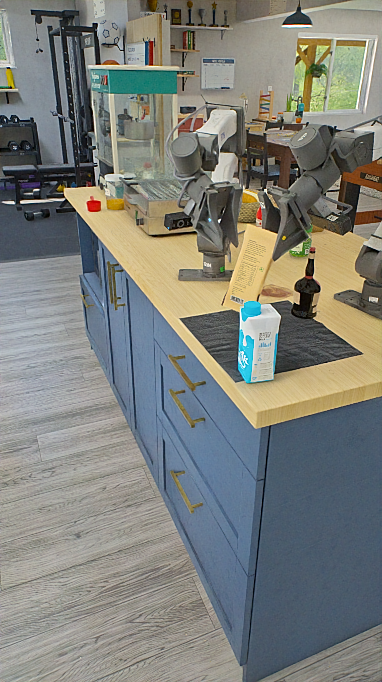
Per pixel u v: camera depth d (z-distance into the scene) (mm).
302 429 941
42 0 6245
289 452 957
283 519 1047
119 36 4736
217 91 7547
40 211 5460
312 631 1319
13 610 1486
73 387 2532
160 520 1784
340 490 1081
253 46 7462
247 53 7473
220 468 1159
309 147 902
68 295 3582
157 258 1547
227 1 7057
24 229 5042
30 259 4253
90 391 2501
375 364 990
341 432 991
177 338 1264
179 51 6872
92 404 2403
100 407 2382
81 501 1859
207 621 1461
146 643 1404
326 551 1170
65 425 2258
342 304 1249
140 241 1702
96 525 1762
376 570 1307
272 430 910
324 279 1402
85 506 1838
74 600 1514
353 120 8663
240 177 1356
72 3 6375
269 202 973
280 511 1031
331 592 1266
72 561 1633
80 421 2285
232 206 1036
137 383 1833
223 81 7507
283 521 1051
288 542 1093
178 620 1462
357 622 1399
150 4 6614
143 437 1900
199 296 1284
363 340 1079
